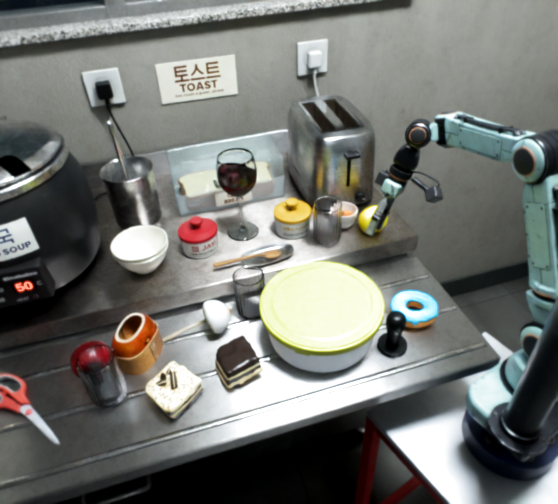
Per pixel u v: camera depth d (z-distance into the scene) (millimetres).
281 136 1436
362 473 1144
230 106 1365
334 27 1317
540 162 648
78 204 975
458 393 1019
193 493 1572
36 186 890
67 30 1123
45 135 958
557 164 649
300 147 1191
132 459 787
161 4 1210
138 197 1135
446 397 1013
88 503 1374
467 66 1513
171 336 968
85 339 993
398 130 1582
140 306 1005
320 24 1301
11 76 1161
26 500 744
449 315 999
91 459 787
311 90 1408
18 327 955
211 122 1377
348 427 1552
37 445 814
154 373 918
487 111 1642
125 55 1206
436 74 1498
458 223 1938
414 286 1070
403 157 899
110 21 1171
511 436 731
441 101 1563
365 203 1216
